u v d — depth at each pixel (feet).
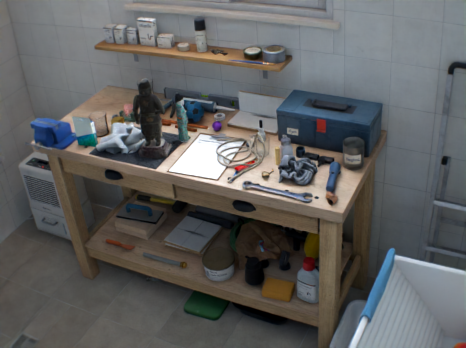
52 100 11.401
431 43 7.569
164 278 9.733
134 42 9.393
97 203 12.494
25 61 11.158
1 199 11.488
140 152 8.358
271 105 8.883
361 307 8.932
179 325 9.634
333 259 7.756
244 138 8.507
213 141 8.606
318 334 8.697
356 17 7.846
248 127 8.797
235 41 8.888
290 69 8.738
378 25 7.768
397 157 8.732
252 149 8.259
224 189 7.729
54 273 10.837
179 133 8.645
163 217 10.542
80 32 10.137
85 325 9.734
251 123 8.849
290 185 7.619
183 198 8.436
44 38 10.600
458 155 8.259
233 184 7.725
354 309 8.937
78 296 10.310
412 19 7.511
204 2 8.764
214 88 9.534
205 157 8.273
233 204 8.019
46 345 9.395
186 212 10.763
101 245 10.160
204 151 8.402
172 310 9.920
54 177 9.481
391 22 7.664
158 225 10.468
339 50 8.224
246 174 7.890
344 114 7.994
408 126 8.379
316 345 9.096
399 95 8.184
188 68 9.545
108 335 9.530
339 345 8.560
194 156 8.314
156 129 8.153
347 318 8.768
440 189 8.689
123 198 12.015
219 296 9.348
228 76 9.290
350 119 7.875
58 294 10.374
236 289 9.098
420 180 8.763
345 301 9.808
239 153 8.322
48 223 11.370
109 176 8.766
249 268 8.976
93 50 10.230
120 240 10.239
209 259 9.288
